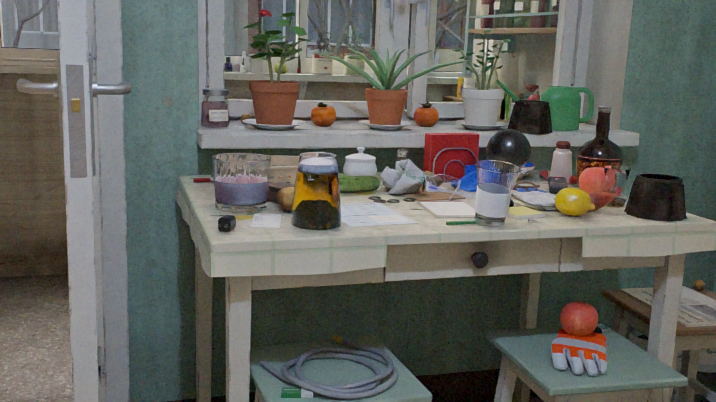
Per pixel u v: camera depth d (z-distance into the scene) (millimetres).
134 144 2001
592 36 2540
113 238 2022
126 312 2071
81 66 1160
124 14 1932
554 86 2374
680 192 1703
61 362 2666
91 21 1915
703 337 1998
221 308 2158
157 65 1979
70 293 1222
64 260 3615
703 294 2216
